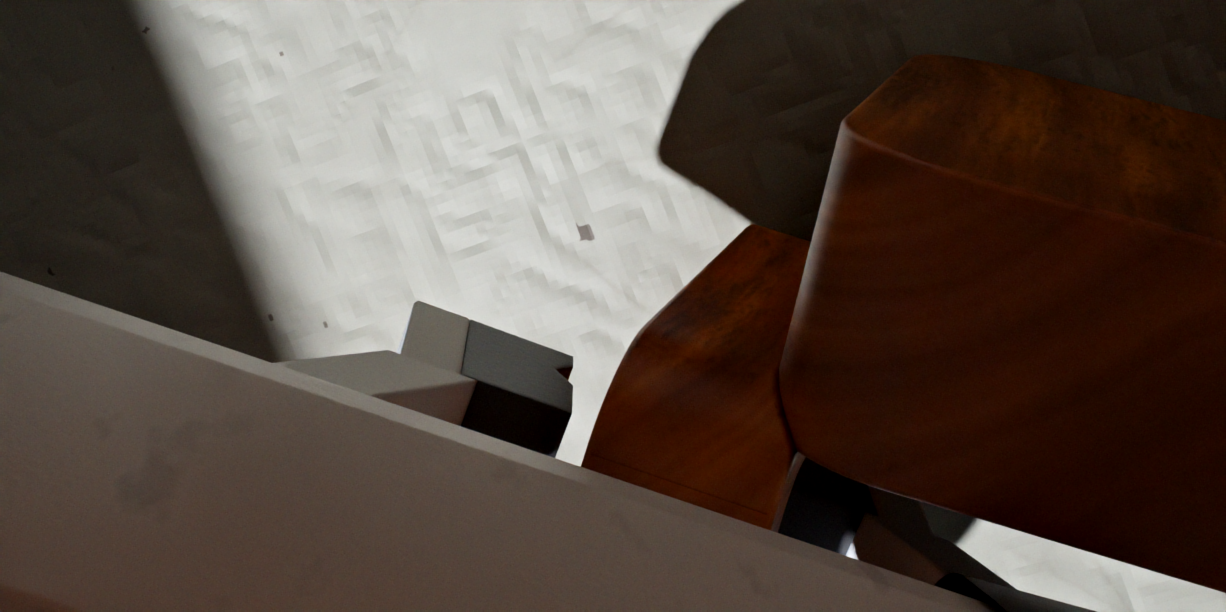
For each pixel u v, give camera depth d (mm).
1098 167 148
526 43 204
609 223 206
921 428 139
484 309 212
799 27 196
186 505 98
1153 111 182
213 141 216
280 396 114
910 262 137
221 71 214
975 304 136
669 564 112
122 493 97
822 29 195
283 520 100
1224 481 134
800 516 159
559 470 120
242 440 107
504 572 104
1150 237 132
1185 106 188
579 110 204
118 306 224
